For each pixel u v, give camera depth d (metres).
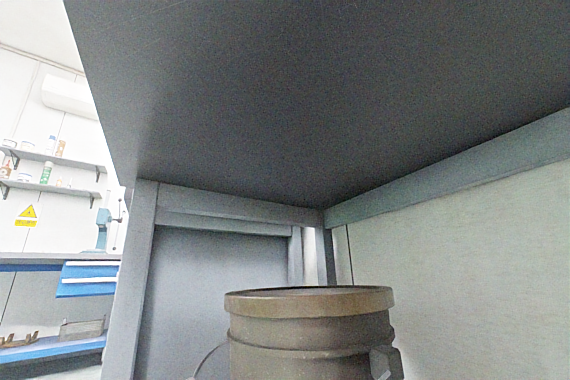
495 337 0.415
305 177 0.525
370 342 0.264
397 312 0.582
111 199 2.685
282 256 0.937
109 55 0.228
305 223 0.737
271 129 0.351
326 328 0.254
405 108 0.318
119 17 0.196
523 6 0.200
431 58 0.245
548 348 0.359
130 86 0.264
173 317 0.666
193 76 0.255
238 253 0.832
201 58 0.235
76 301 2.294
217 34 0.212
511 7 0.200
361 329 0.264
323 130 0.359
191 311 0.697
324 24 0.208
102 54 0.226
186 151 0.401
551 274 0.366
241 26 0.207
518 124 0.364
